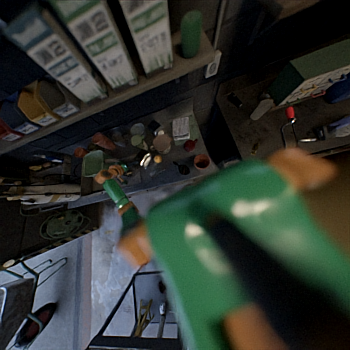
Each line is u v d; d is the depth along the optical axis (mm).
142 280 1047
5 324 1032
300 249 99
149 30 246
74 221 1222
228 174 135
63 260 1656
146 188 684
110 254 1490
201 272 113
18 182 570
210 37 405
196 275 113
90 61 397
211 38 409
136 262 158
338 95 481
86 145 853
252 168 126
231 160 951
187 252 117
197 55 318
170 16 337
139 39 257
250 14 371
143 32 247
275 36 447
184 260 117
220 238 74
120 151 812
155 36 258
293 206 105
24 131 431
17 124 427
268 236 106
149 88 358
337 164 541
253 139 566
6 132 418
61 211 1223
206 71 492
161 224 132
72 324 1395
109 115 646
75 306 1441
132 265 161
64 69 279
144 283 1037
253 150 553
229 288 104
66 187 706
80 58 278
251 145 561
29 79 408
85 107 396
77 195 771
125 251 151
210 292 107
